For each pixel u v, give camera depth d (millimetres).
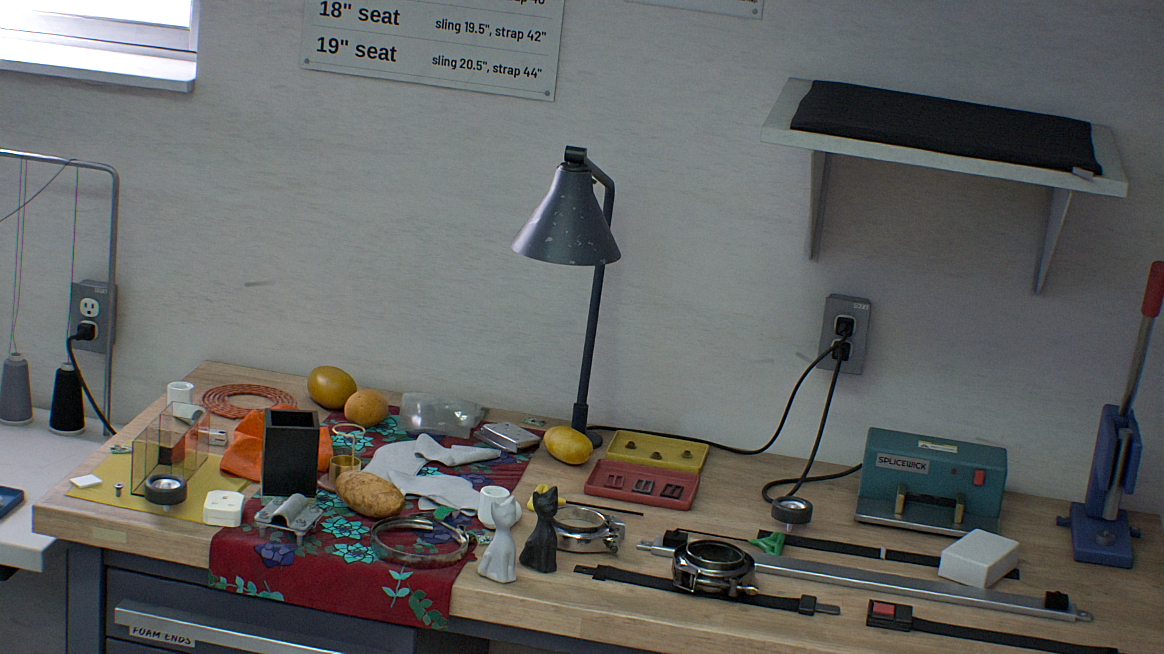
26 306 3520
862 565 2930
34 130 3428
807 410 3316
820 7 3139
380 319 3406
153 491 2801
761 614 2737
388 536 2849
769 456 3318
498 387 3400
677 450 3291
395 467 3090
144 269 3459
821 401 3307
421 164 3321
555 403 3390
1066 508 3229
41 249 3485
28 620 3692
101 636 2904
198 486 2938
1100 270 3168
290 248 3401
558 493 3072
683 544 2841
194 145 3383
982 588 2862
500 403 3407
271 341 3452
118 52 3507
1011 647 2711
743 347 3307
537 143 3277
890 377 3276
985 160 2737
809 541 2991
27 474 3267
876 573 2877
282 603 2842
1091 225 3152
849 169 3198
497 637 2791
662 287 3304
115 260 3381
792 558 2899
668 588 2783
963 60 3120
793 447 3337
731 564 2772
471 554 2814
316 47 3296
